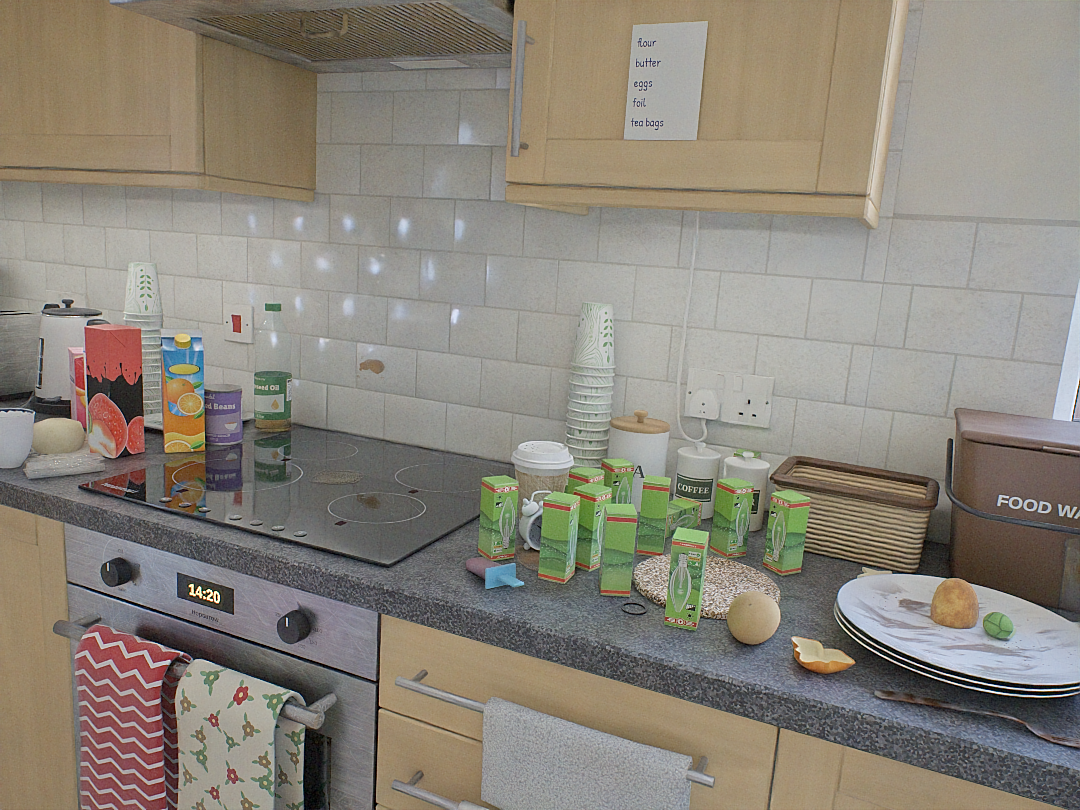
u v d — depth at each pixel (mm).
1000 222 1206
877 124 975
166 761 1228
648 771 861
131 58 1452
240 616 1148
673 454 1468
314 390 1786
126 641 1168
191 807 1127
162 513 1207
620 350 1480
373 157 1634
